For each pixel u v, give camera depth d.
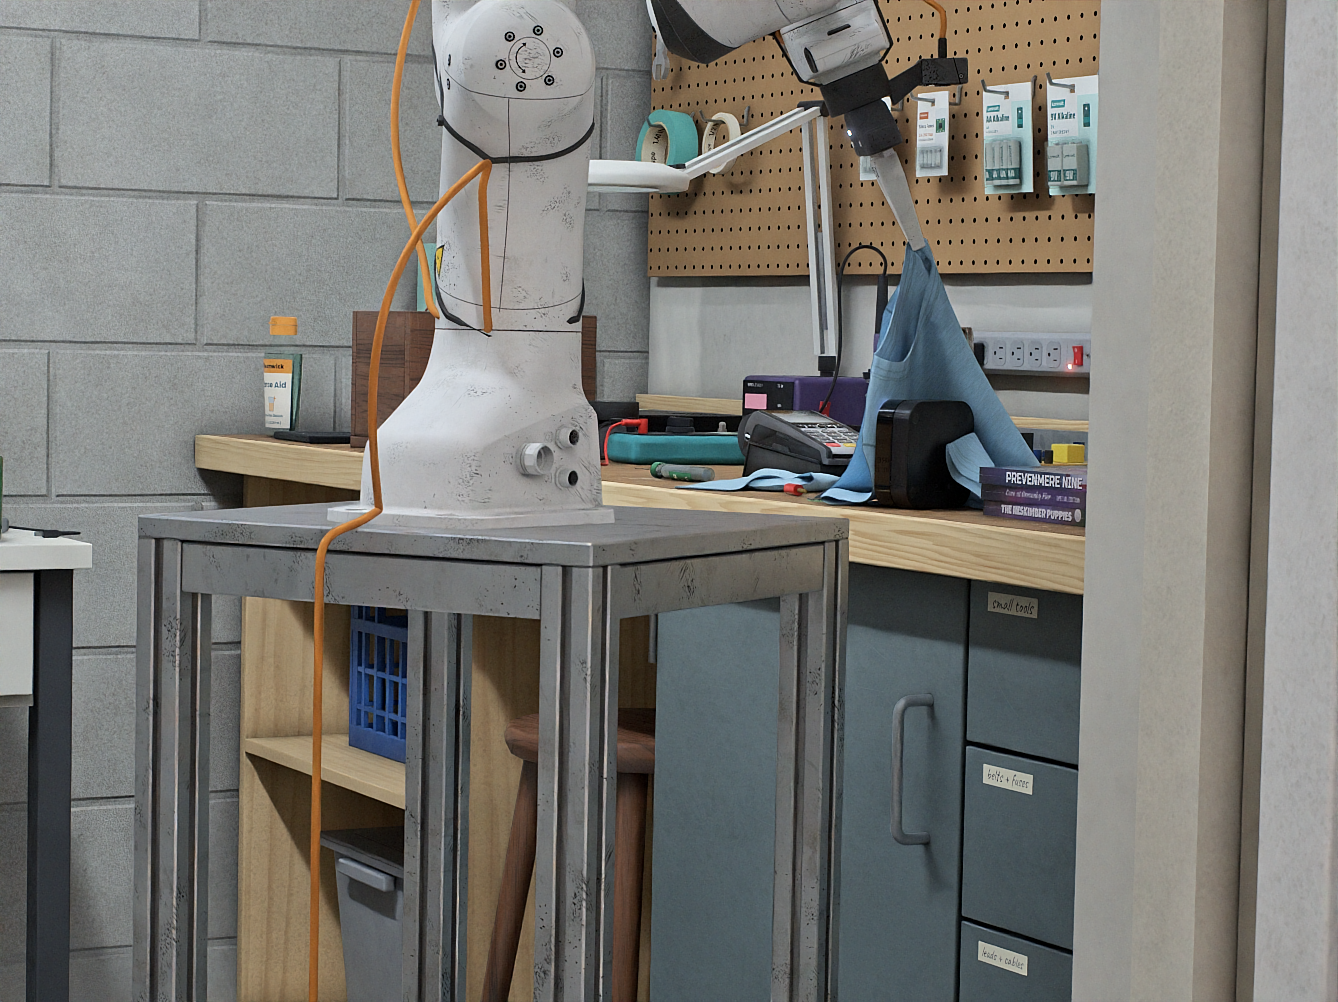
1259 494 1.814
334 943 4.185
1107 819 1.899
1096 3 3.421
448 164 2.217
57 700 3.417
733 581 2.197
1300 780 1.763
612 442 3.480
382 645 4.063
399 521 2.144
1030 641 2.476
